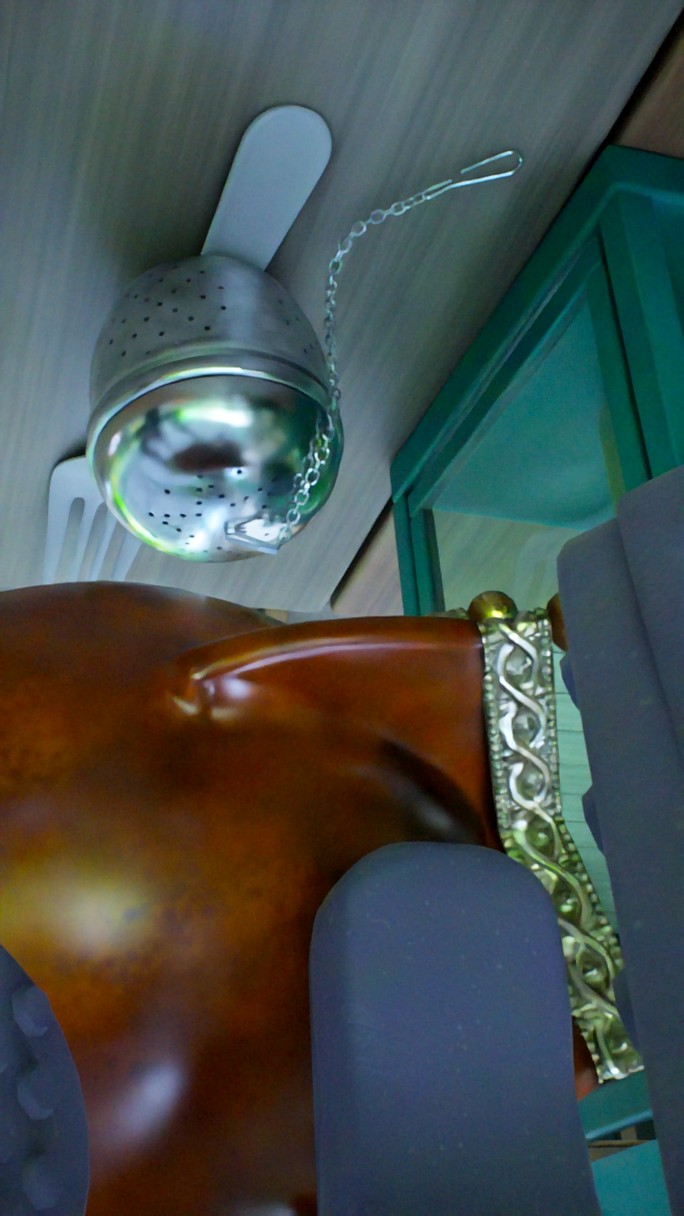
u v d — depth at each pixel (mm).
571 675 56
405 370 330
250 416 261
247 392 261
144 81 256
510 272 305
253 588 412
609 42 256
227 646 154
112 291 301
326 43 252
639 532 58
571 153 278
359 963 137
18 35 246
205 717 153
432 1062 135
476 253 299
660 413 246
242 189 275
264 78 257
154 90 258
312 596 419
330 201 283
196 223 286
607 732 51
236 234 284
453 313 315
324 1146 134
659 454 244
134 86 257
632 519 60
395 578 413
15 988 86
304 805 152
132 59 252
